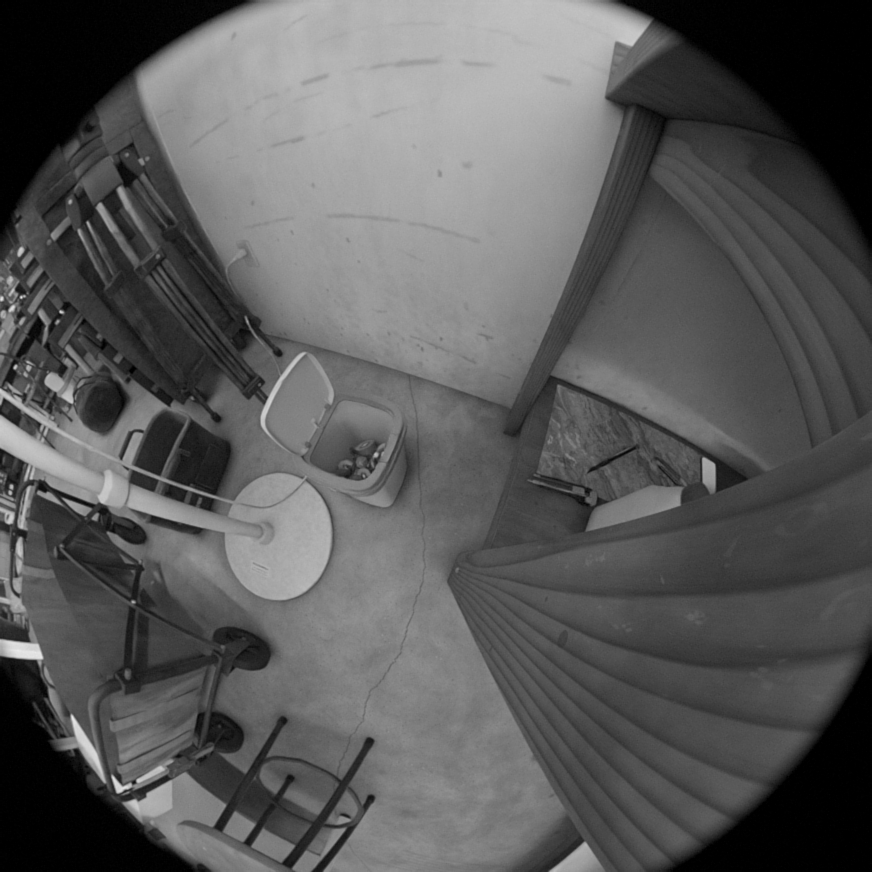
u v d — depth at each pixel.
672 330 0.400
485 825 0.344
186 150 0.252
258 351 1.044
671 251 0.277
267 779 0.397
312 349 1.031
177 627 0.380
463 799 0.415
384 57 0.128
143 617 0.357
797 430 0.313
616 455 0.584
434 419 0.902
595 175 0.241
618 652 0.051
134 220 0.202
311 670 0.607
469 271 0.515
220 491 0.809
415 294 0.630
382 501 0.695
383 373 0.974
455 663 0.626
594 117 0.154
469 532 0.767
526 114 0.192
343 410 0.668
